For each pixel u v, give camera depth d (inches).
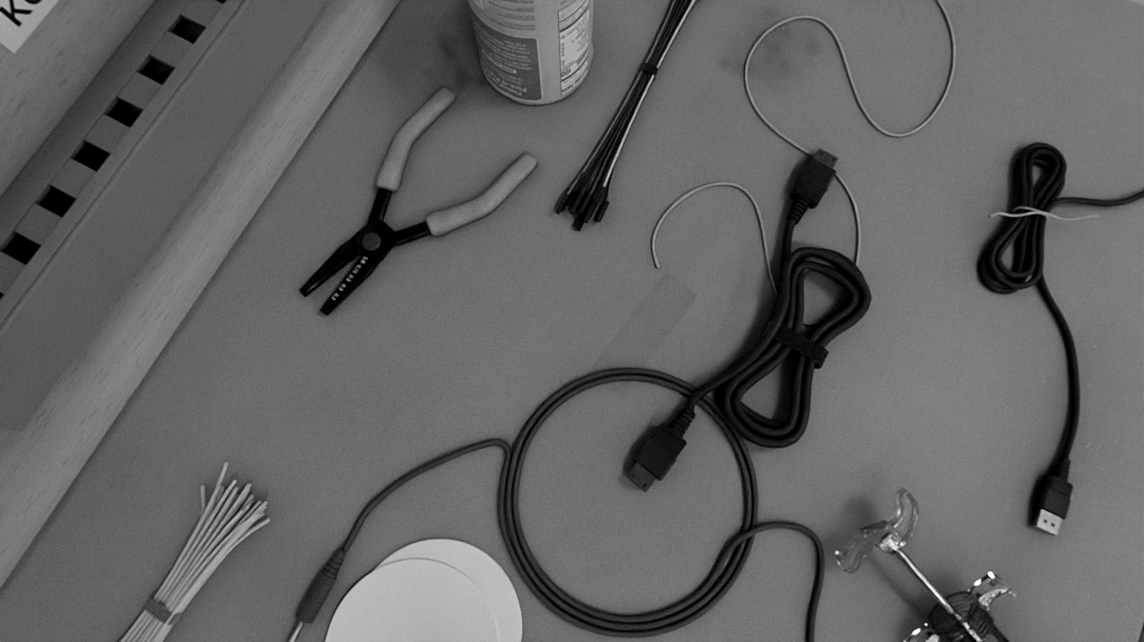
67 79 9.21
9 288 8.71
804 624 14.09
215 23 9.71
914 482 14.84
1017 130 16.99
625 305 15.68
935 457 14.98
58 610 13.86
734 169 16.57
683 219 16.22
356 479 14.61
